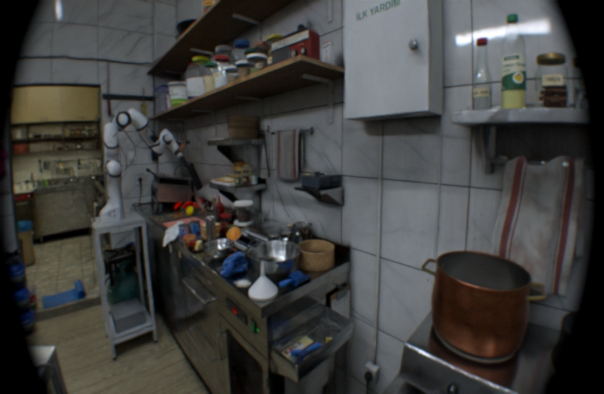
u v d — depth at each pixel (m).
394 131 1.131
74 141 5.120
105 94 2.571
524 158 0.731
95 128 5.392
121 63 2.664
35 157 4.609
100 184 4.422
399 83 0.935
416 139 1.062
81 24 2.351
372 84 1.016
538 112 0.594
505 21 0.785
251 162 1.859
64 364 1.778
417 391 0.674
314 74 1.236
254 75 1.265
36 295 2.661
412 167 1.084
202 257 1.426
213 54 2.311
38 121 4.385
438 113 0.934
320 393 1.293
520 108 0.627
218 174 2.415
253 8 1.580
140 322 2.114
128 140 2.778
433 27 0.868
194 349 1.699
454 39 0.917
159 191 2.533
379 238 1.216
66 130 4.995
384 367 1.250
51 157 4.831
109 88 2.603
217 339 1.288
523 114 0.621
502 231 0.765
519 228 0.734
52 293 2.766
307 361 0.944
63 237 4.761
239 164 1.884
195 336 1.654
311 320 1.182
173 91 2.170
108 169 1.927
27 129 4.296
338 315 1.205
